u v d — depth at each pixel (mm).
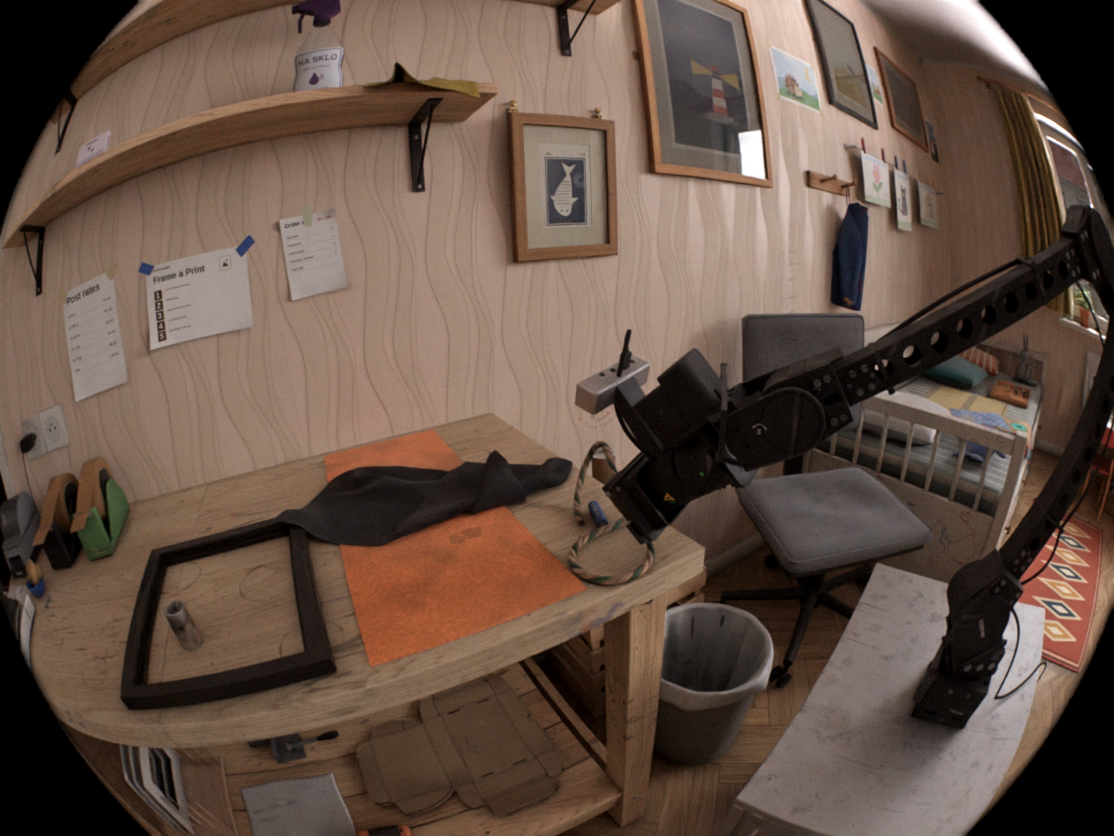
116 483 592
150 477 686
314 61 574
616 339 1139
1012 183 1672
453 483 688
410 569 506
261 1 503
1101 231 122
